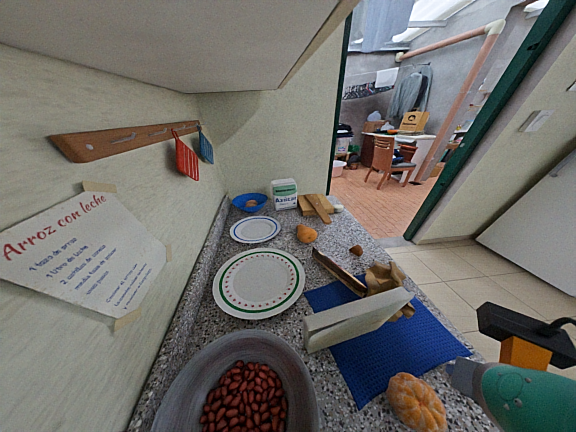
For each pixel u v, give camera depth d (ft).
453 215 4.481
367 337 1.132
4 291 0.477
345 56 2.248
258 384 0.899
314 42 0.662
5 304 0.475
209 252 1.719
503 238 4.429
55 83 0.678
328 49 2.036
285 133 2.630
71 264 0.621
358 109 10.822
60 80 0.697
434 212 4.490
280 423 0.782
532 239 3.925
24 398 0.482
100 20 0.438
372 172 11.313
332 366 1.014
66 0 0.361
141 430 0.733
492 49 5.947
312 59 2.082
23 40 0.519
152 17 0.437
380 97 10.501
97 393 0.656
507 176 3.750
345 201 7.929
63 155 0.667
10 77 0.555
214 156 2.635
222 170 2.927
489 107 2.982
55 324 0.570
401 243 5.333
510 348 0.663
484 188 3.928
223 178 2.956
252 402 0.847
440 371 0.973
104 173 0.824
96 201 0.743
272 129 2.572
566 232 3.448
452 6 6.371
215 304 1.380
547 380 0.452
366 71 9.553
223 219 2.350
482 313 0.786
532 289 3.844
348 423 0.827
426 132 8.649
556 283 3.677
